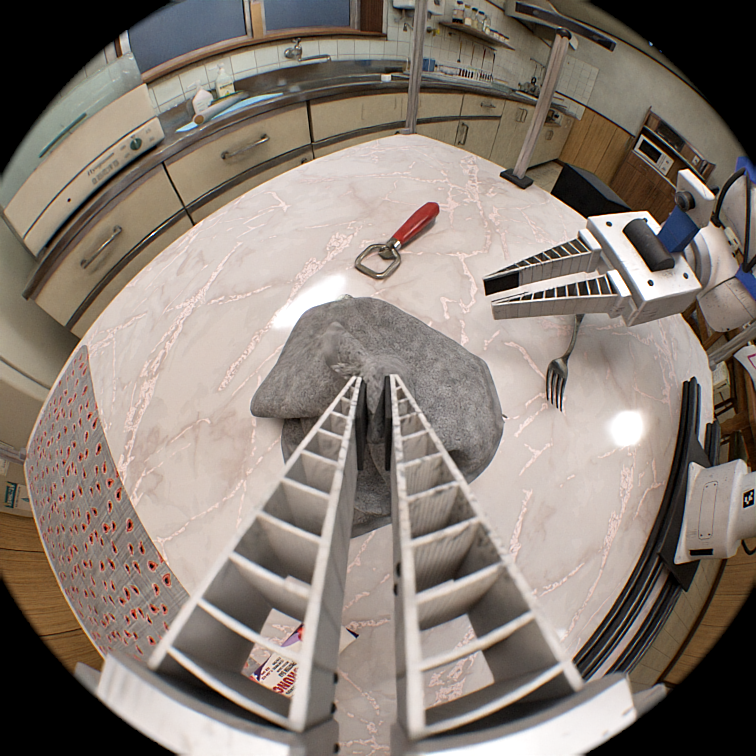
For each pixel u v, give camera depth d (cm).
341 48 53.7
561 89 125.5
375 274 26.3
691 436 16.5
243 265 27.6
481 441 17.4
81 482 16.0
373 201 32.7
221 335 23.8
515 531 17.6
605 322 26.2
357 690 11.3
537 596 15.0
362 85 44.9
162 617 12.0
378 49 61.4
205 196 46.1
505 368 23.2
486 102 77.6
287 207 32.3
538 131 27.1
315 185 34.9
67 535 12.3
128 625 9.9
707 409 21.6
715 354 23.7
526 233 31.8
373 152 41.0
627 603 11.3
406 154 41.0
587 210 94.0
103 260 33.5
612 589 13.9
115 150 21.9
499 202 34.8
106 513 15.4
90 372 21.7
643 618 10.5
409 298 25.8
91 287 34.1
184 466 18.8
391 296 25.8
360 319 21.2
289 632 13.8
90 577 11.0
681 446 18.4
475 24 45.7
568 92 122.8
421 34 20.2
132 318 24.9
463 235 30.3
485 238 30.3
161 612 12.2
